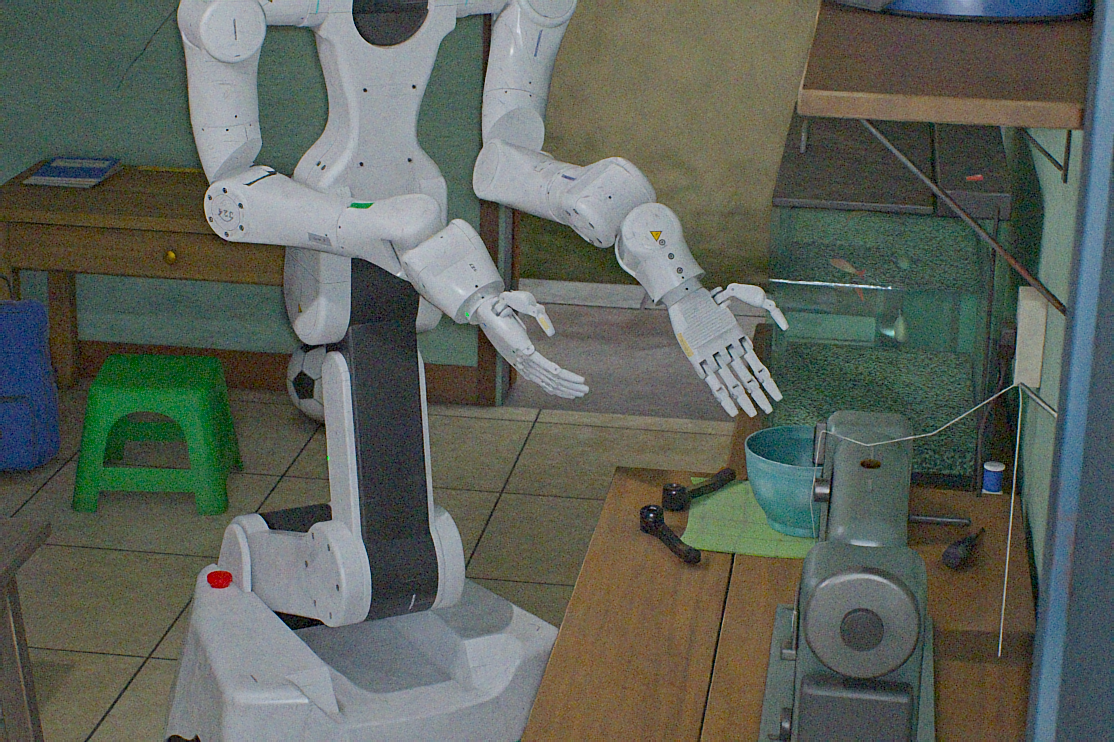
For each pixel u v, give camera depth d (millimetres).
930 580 2850
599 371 6143
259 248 5302
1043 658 1395
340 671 3641
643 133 6815
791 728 2314
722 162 6807
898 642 2195
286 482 5294
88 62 5735
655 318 6628
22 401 5200
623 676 2567
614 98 6796
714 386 3005
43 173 5580
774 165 6787
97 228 5343
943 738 2443
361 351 3412
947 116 1960
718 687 2544
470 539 4993
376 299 3396
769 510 2962
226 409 5342
